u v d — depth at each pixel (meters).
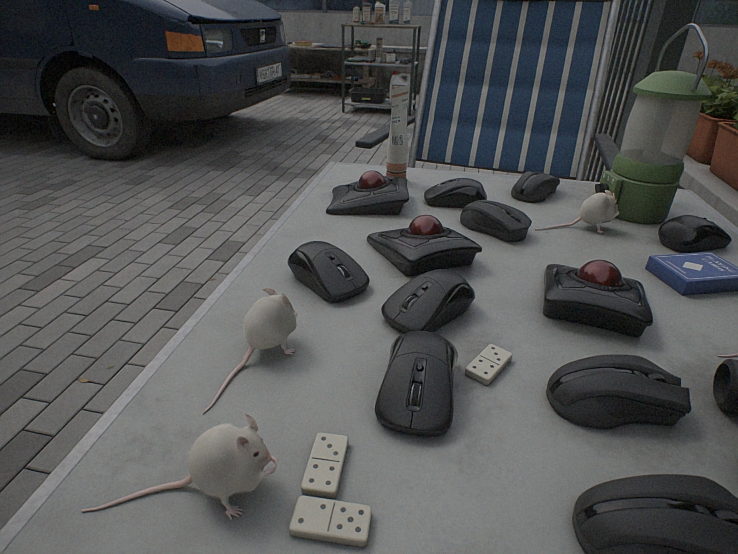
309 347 0.439
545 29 1.368
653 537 0.251
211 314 0.482
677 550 0.248
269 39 3.707
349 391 0.390
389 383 0.361
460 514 0.296
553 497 0.308
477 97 1.443
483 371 0.403
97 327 1.615
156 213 2.506
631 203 0.710
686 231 0.623
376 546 0.277
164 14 2.777
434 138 1.477
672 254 0.585
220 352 0.430
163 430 0.349
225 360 0.420
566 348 0.446
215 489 0.279
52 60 3.092
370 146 1.146
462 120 1.460
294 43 6.367
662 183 0.686
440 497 0.306
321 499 0.294
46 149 3.563
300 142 3.885
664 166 0.673
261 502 0.300
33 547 0.270
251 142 3.853
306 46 5.843
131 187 2.856
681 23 1.868
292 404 0.375
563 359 0.432
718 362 0.432
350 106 5.366
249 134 4.092
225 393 0.384
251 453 0.281
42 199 2.652
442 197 0.750
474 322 0.480
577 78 1.347
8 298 1.758
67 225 2.350
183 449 0.335
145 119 3.220
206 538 0.279
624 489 0.274
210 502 0.299
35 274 1.920
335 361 0.422
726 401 0.363
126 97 3.074
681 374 0.417
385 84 6.360
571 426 0.361
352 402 0.379
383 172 0.913
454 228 0.686
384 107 5.362
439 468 0.326
